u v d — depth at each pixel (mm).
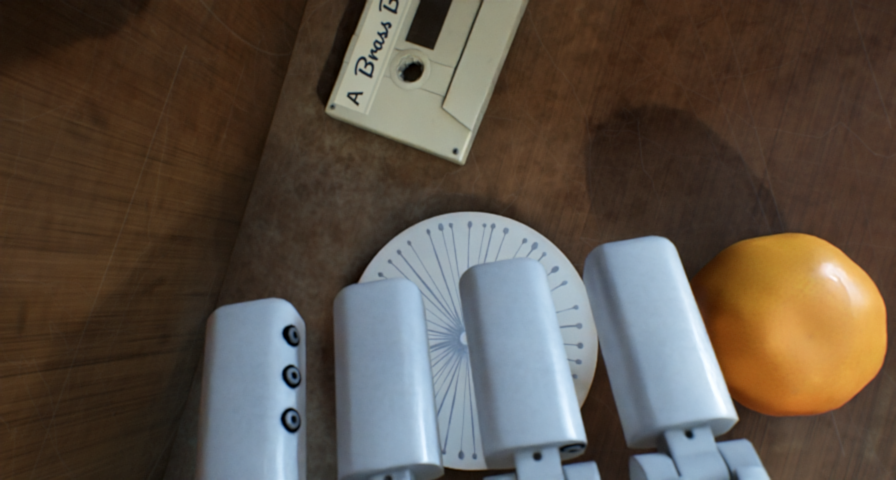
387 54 271
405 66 276
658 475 82
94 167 198
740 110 251
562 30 267
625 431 91
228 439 90
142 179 220
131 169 214
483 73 262
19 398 196
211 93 243
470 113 262
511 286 96
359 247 277
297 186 285
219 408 92
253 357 95
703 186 252
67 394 215
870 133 242
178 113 228
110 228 212
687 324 91
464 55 264
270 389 93
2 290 179
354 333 96
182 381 280
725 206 250
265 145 289
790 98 248
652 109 258
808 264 198
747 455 82
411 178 275
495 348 92
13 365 190
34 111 173
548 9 269
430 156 274
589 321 249
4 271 178
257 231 287
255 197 288
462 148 263
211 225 267
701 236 251
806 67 248
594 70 263
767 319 196
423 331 98
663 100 257
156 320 250
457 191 271
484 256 259
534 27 269
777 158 247
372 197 278
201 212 258
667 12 259
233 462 88
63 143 185
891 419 234
